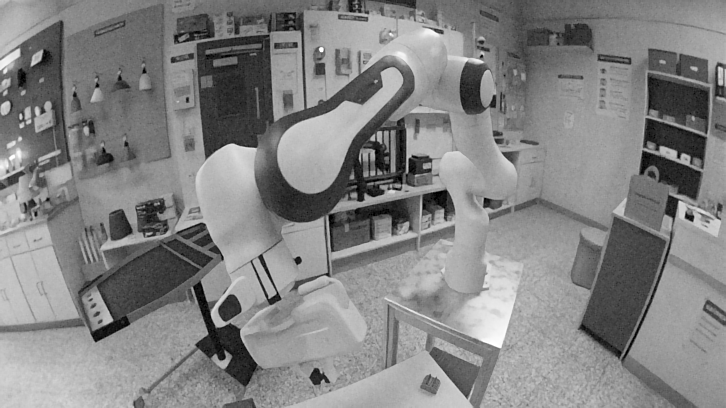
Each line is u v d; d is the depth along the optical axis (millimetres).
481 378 658
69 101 1297
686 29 967
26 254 975
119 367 1173
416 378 529
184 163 1847
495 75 3131
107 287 804
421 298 818
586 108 2577
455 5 2642
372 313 1849
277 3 1940
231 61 1760
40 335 1076
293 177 241
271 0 1911
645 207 934
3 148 900
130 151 1621
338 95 285
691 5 783
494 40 3019
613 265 1154
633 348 955
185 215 1780
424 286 871
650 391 758
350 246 2365
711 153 1022
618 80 2046
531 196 3386
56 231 1181
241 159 321
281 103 2064
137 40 1494
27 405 529
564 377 1125
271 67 1946
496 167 667
